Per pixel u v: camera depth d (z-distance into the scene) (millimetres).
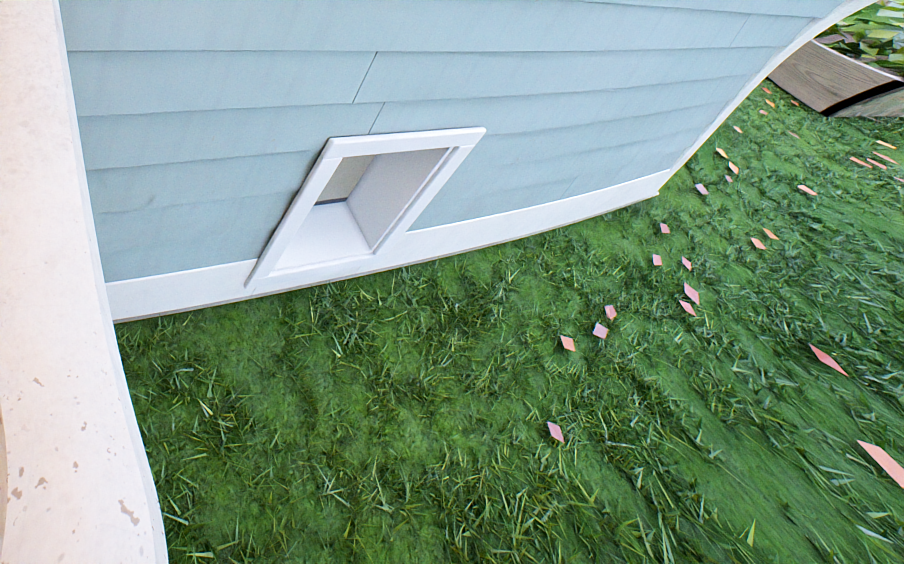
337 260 1337
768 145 2699
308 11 797
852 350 1795
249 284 1246
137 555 219
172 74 786
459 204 1407
